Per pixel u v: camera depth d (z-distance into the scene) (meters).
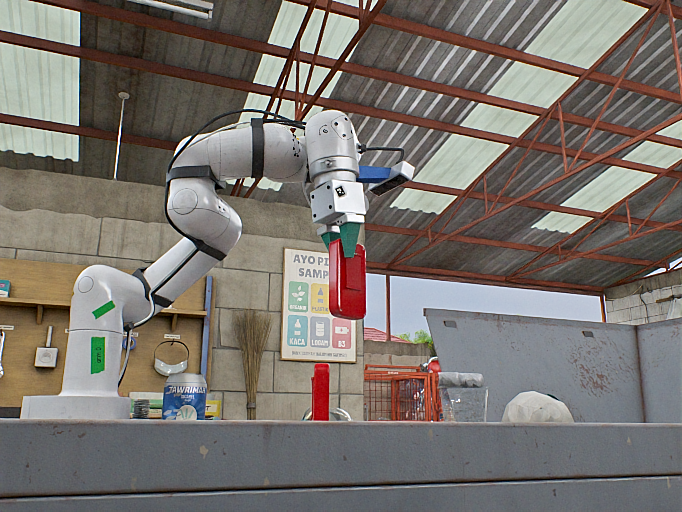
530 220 8.753
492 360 1.433
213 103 6.061
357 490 0.531
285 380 3.216
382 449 0.549
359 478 0.535
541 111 6.392
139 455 0.474
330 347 3.339
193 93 5.909
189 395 0.936
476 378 0.858
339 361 3.340
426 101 6.214
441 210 8.269
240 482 0.497
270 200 7.741
